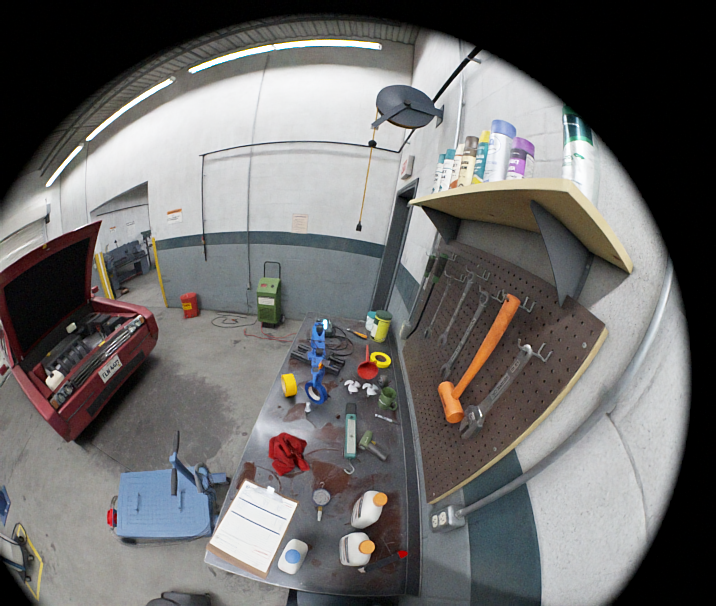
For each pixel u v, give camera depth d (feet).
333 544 1.975
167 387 6.918
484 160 0.780
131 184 5.786
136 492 3.583
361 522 1.903
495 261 1.299
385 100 1.605
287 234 8.386
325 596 2.175
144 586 2.275
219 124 4.346
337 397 3.657
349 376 4.089
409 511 2.256
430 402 2.381
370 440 2.967
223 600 2.703
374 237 7.984
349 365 4.336
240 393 7.204
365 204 7.044
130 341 5.798
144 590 2.193
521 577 0.513
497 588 0.621
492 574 0.735
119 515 2.988
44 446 3.425
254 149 5.542
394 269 7.913
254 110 3.999
